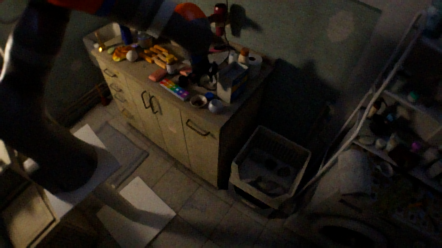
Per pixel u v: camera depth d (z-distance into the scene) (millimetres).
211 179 1418
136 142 1794
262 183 1252
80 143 681
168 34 529
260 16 1040
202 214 1424
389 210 636
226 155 1237
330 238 1058
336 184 810
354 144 880
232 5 1089
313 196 1074
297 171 1399
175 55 1211
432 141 821
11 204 802
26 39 324
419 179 708
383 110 936
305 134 1409
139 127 1682
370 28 746
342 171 745
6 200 809
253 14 1055
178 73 1093
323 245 1219
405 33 625
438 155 671
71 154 610
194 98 956
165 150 1632
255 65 1026
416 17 558
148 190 1496
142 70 1100
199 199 1500
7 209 778
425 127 821
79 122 1889
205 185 1580
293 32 992
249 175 1365
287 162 1433
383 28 710
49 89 1511
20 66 345
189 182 1586
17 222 741
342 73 969
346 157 775
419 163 745
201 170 1415
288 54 1096
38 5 330
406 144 815
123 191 1466
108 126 1877
